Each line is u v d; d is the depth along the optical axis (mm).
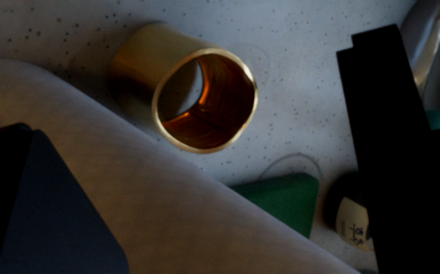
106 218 217
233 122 399
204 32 420
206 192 234
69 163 247
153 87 354
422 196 60
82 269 91
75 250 91
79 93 329
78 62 377
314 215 540
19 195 80
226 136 397
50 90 313
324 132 514
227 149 463
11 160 84
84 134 267
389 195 61
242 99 399
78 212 94
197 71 427
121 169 241
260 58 453
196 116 420
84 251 93
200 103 426
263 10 441
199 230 207
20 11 349
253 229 212
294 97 483
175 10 403
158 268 194
